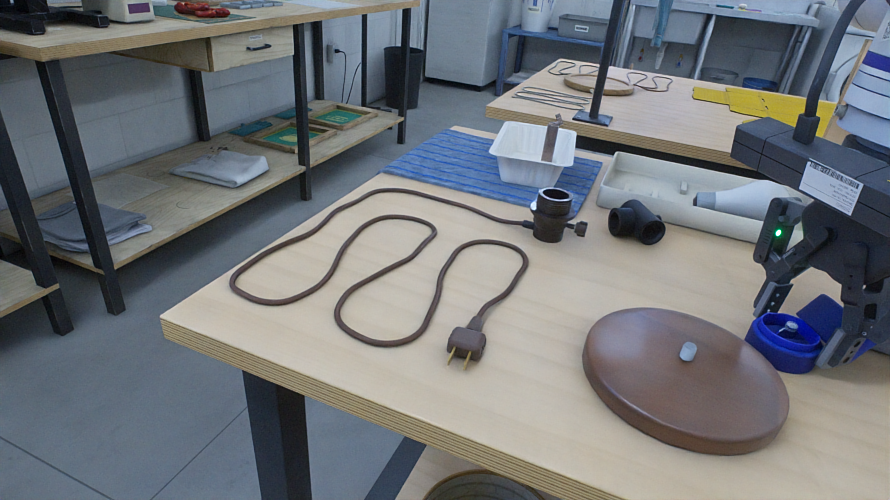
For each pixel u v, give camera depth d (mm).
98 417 1414
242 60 1969
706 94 1358
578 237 619
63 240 1751
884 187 301
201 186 2267
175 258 2104
